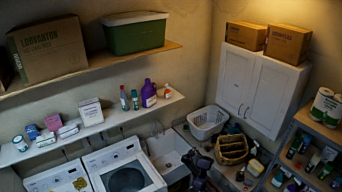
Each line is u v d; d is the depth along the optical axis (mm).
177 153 2555
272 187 1561
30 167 1632
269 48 1329
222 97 1962
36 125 1513
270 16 1479
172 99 1958
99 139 1972
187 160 1884
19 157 1260
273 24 1259
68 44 1078
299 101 1466
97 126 1614
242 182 1741
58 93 1524
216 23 2079
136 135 2281
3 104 1264
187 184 2686
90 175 1836
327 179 1114
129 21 1230
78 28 1072
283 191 1482
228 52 1692
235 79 1725
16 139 1269
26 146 1326
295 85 1200
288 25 1277
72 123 1560
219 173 1967
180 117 2583
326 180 1108
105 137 2007
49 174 1627
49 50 1021
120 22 1200
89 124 1586
